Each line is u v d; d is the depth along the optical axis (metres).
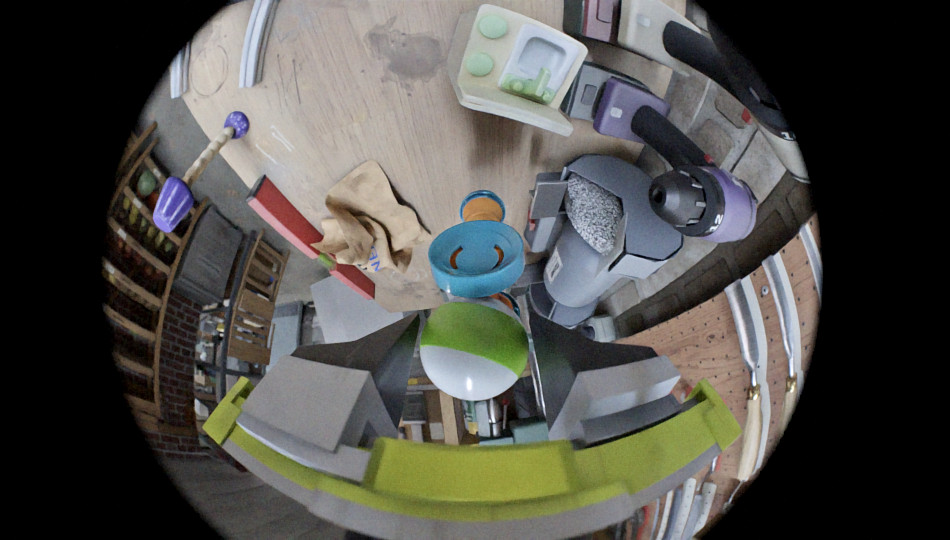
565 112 0.202
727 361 0.118
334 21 0.088
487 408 0.509
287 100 0.148
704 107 0.107
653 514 0.122
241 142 0.163
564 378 0.064
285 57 0.100
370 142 0.235
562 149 0.273
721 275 0.160
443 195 0.342
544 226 0.353
